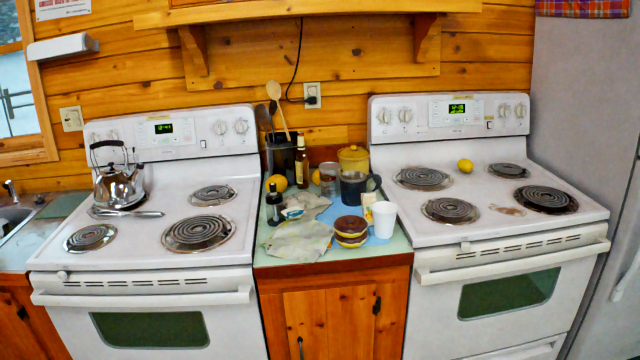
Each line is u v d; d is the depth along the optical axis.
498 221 1.128
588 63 1.183
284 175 1.464
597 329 1.221
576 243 1.120
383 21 1.452
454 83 1.596
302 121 1.604
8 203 1.483
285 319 1.112
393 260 1.025
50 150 1.515
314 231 1.131
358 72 1.524
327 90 1.562
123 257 1.022
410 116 1.511
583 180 1.282
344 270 1.022
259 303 1.142
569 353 1.339
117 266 1.007
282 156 1.434
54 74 1.410
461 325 1.207
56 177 1.590
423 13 1.341
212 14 1.085
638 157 1.018
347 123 1.625
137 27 1.073
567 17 1.253
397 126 1.526
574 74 1.271
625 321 1.235
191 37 1.225
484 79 1.599
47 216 1.349
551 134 1.466
